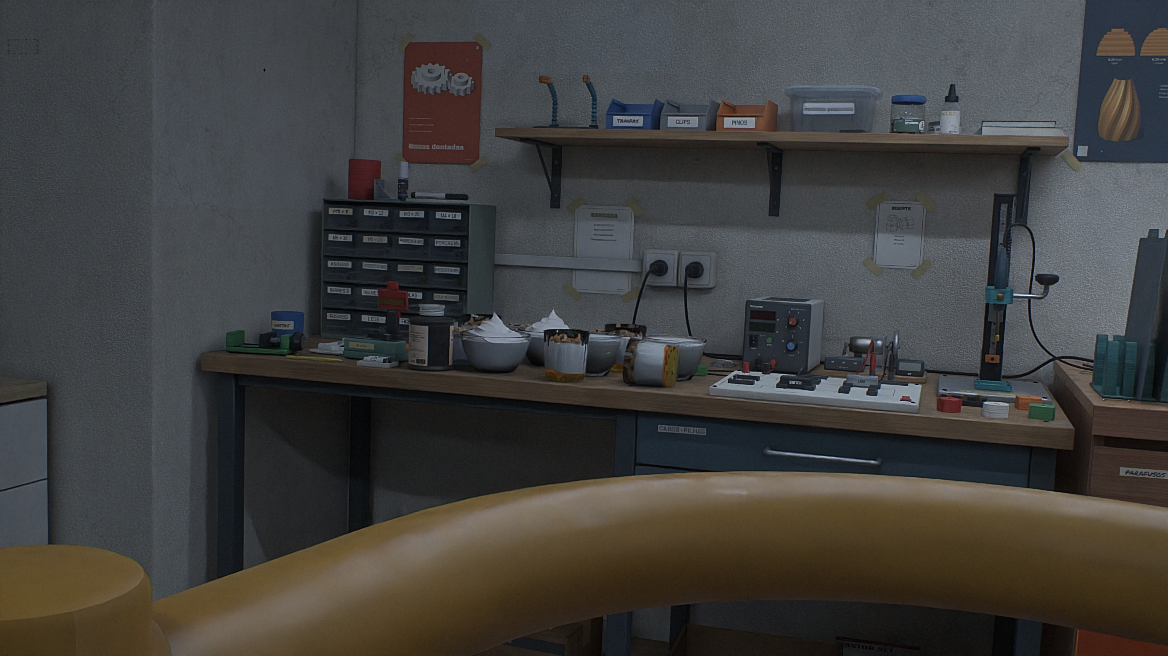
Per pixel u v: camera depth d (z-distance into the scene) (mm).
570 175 2744
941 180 2487
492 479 2878
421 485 2940
